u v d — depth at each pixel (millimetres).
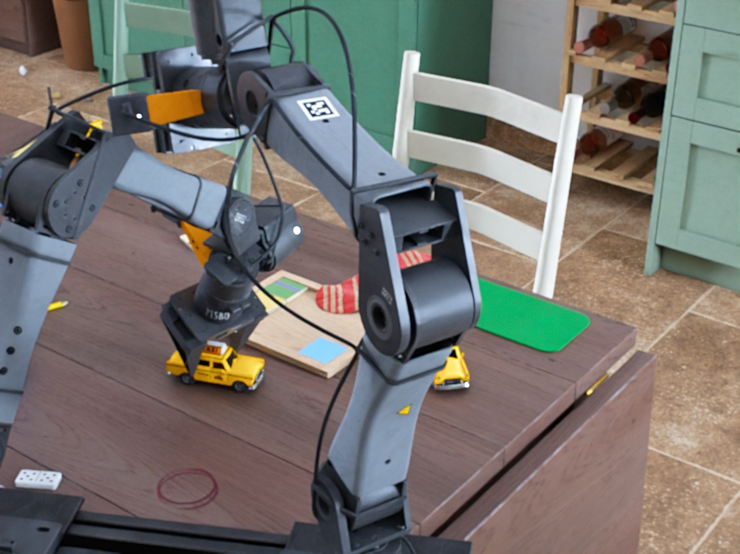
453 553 1326
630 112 3787
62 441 1569
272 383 1686
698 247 3409
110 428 1594
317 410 1632
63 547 1338
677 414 2951
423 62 3937
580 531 1755
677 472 2760
